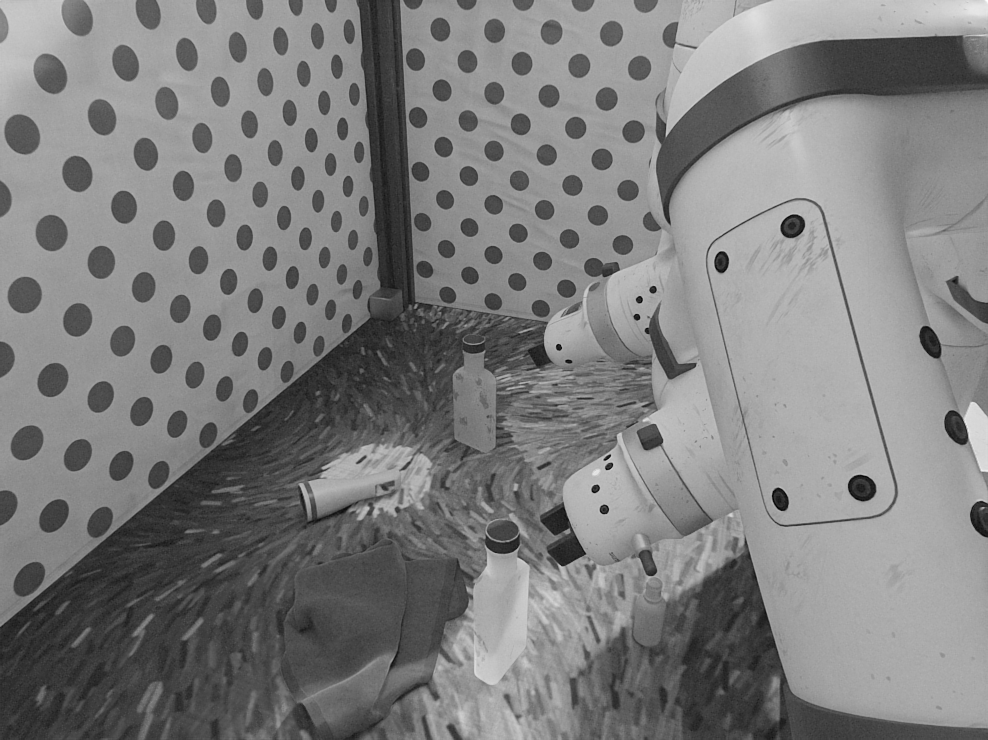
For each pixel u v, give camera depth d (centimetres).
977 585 15.7
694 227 21.7
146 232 64.9
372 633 54.4
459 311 110.4
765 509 19.7
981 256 43.9
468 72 94.5
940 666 15.8
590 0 85.6
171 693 52.1
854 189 18.1
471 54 93.3
